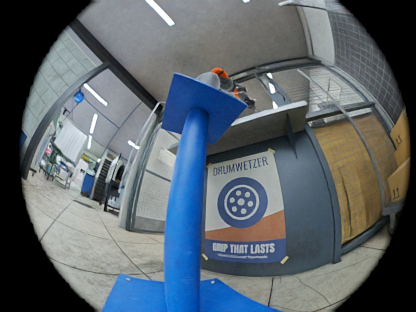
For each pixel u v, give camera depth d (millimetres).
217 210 684
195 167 324
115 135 2999
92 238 320
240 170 752
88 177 2549
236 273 401
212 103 447
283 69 1122
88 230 382
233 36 1067
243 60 1421
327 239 264
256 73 1230
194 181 302
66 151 1229
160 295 150
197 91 397
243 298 173
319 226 336
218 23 882
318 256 239
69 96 442
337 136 497
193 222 246
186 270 167
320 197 409
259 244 457
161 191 1961
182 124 551
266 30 877
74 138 1524
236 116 503
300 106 499
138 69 1413
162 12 557
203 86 379
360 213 195
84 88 1217
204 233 635
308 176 504
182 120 528
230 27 933
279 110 553
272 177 621
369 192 191
